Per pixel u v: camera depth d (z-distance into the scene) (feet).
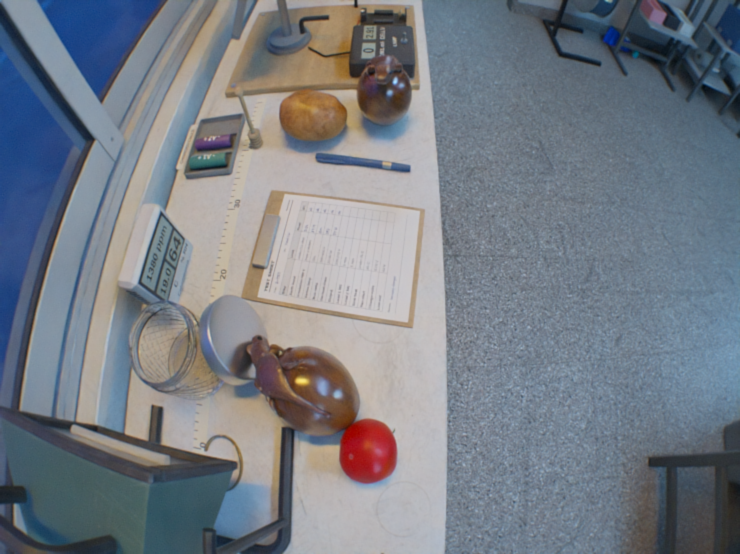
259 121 1.800
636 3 5.169
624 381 3.924
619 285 4.420
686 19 4.926
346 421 1.109
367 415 1.271
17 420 0.460
